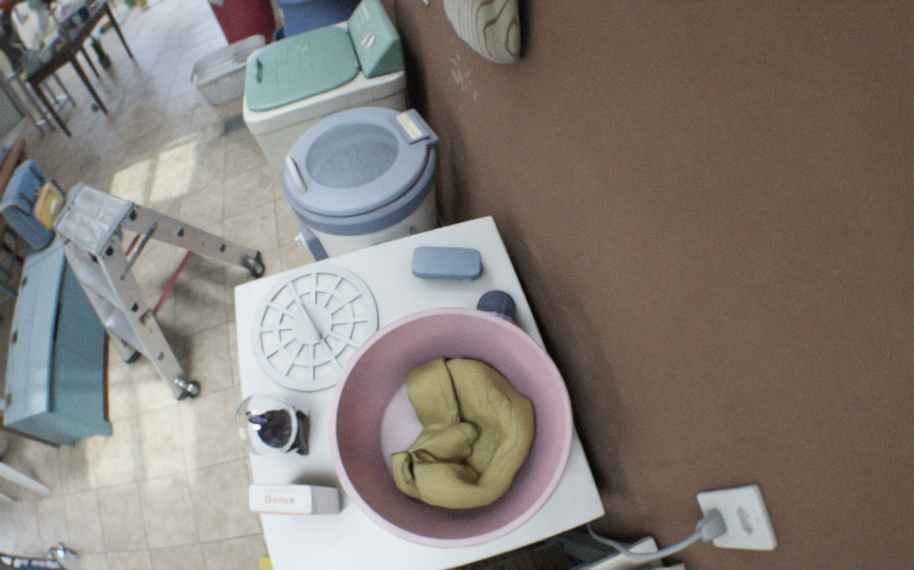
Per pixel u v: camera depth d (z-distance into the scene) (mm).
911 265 141
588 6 365
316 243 1074
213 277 1796
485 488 552
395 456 609
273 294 786
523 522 496
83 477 1333
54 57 1845
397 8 1319
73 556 1111
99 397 1422
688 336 398
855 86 144
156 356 1307
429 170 1005
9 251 1753
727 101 253
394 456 609
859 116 149
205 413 1510
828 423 226
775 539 290
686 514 467
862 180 163
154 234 1163
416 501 614
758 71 212
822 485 233
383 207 951
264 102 1118
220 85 2331
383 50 1101
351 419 598
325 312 767
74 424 1209
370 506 512
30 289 1265
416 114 1068
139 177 2147
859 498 191
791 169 218
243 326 764
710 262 336
